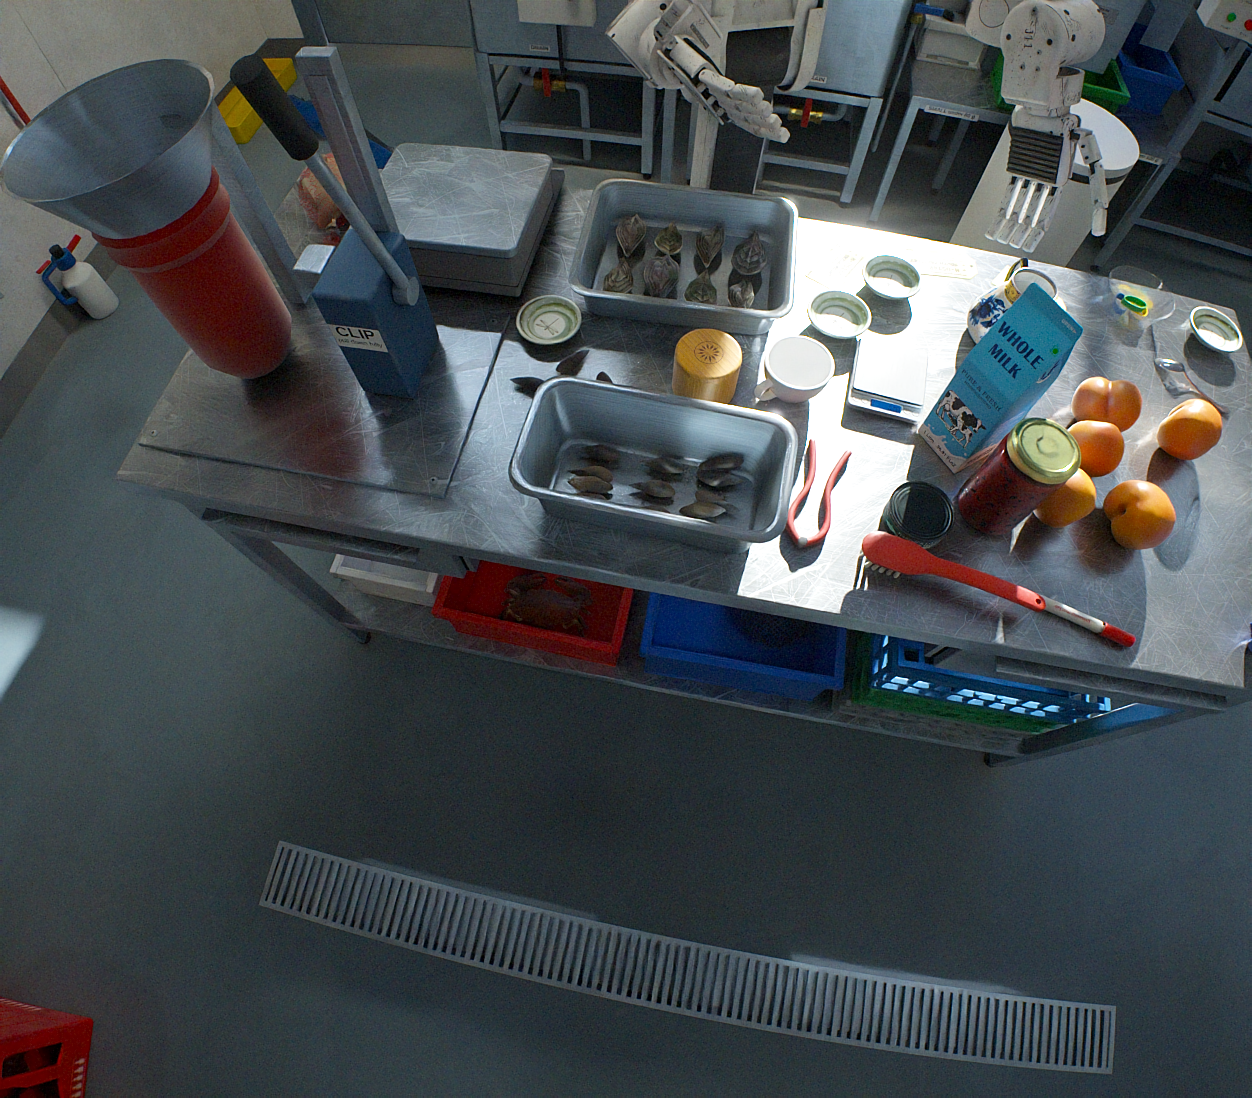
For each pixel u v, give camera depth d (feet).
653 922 4.752
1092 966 4.526
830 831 4.997
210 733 5.328
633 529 2.710
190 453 2.958
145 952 4.621
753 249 3.314
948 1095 4.217
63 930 4.659
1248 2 4.399
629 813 5.074
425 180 3.205
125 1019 4.413
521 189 3.161
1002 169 5.470
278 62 9.124
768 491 2.683
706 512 2.715
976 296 3.339
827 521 2.753
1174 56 6.163
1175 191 8.216
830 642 4.426
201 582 5.893
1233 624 2.583
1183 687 2.580
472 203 3.123
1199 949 4.520
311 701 5.443
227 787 5.149
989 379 2.454
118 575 5.928
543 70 7.108
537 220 3.317
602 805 5.100
